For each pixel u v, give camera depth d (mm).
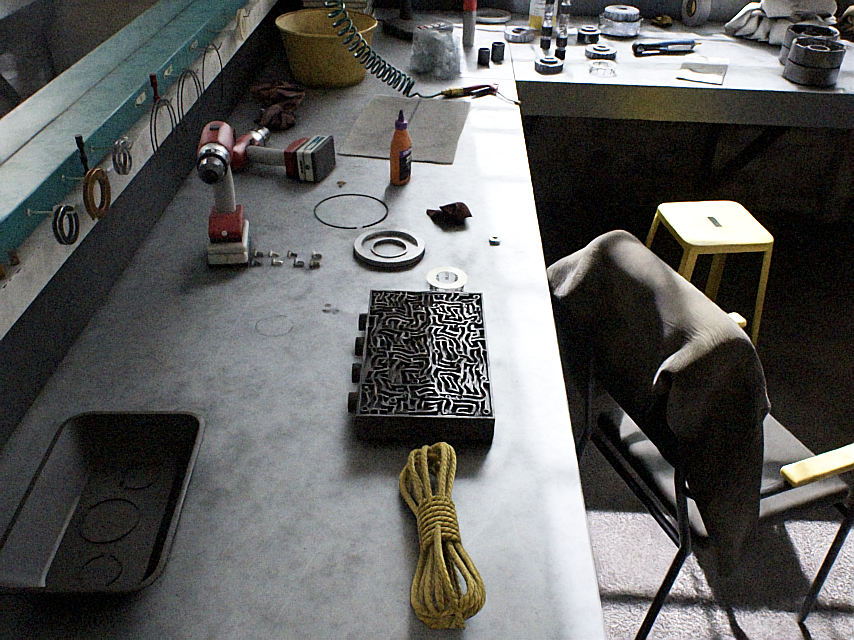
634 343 1471
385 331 1270
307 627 893
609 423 1858
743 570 2080
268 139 2000
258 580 942
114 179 1388
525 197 1818
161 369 1264
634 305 1452
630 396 1629
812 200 3790
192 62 1865
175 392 1219
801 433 2526
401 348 1233
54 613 898
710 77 2588
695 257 2218
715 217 2341
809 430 2539
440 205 1772
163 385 1232
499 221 1717
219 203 1506
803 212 3830
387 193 1814
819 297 3201
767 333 2981
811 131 3589
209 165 1335
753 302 3156
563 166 3733
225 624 893
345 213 1726
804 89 2524
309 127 2132
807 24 2750
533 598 933
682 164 3706
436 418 1106
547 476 1096
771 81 2582
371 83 2446
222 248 1497
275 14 2687
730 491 1387
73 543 975
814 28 2745
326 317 1397
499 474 1097
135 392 1216
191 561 962
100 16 3304
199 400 1205
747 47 2906
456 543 928
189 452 1057
